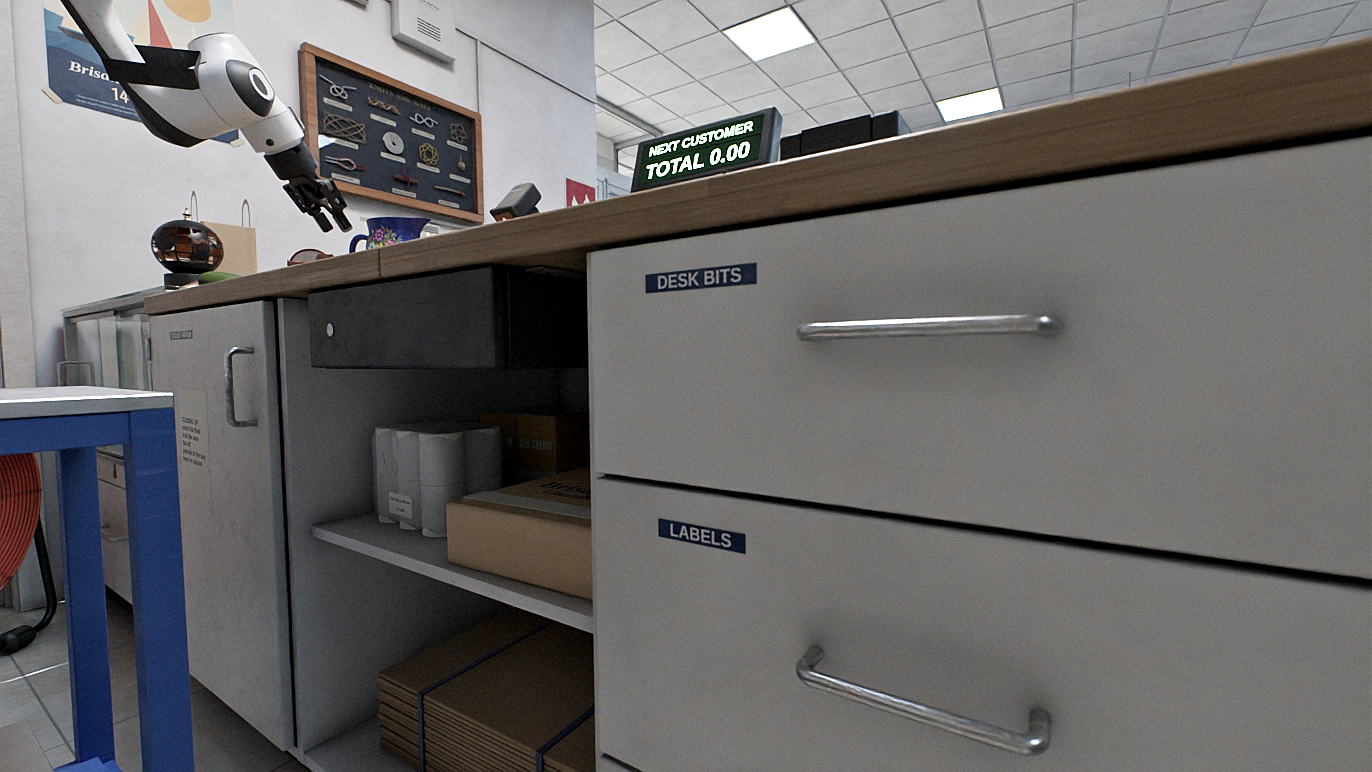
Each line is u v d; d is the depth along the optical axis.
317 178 1.089
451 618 1.180
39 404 0.521
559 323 0.685
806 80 5.315
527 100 3.409
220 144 2.178
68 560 0.779
